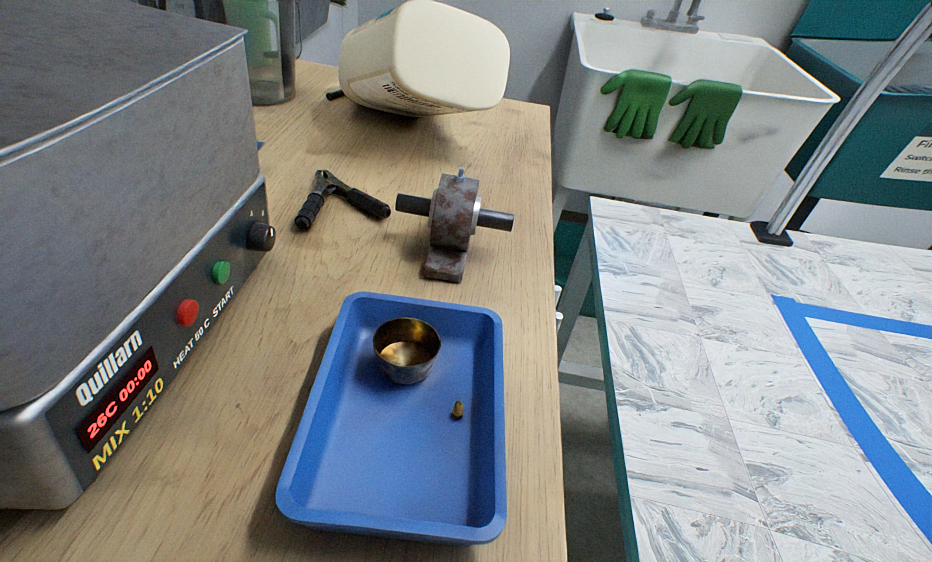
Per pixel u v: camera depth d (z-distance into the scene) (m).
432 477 0.353
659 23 1.679
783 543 0.577
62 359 0.269
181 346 0.373
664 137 1.376
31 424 0.264
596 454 1.458
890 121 1.313
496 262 0.555
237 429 0.366
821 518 0.607
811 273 0.993
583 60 1.333
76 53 0.308
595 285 0.961
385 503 0.335
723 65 1.700
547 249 0.587
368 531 0.293
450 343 0.448
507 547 0.328
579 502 1.343
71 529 0.311
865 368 0.809
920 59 1.691
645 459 0.628
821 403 0.740
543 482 0.364
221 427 0.365
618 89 1.313
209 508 0.324
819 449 0.679
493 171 0.718
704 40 1.668
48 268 0.249
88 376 0.289
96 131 0.261
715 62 1.697
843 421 0.721
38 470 0.281
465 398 0.406
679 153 1.398
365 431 0.373
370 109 0.824
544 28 1.792
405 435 0.374
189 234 0.355
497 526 0.301
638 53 1.705
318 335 0.441
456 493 0.347
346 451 0.359
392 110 0.765
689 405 0.703
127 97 0.281
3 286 0.232
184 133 0.330
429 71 0.622
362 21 1.850
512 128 0.842
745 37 1.705
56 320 0.260
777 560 0.562
